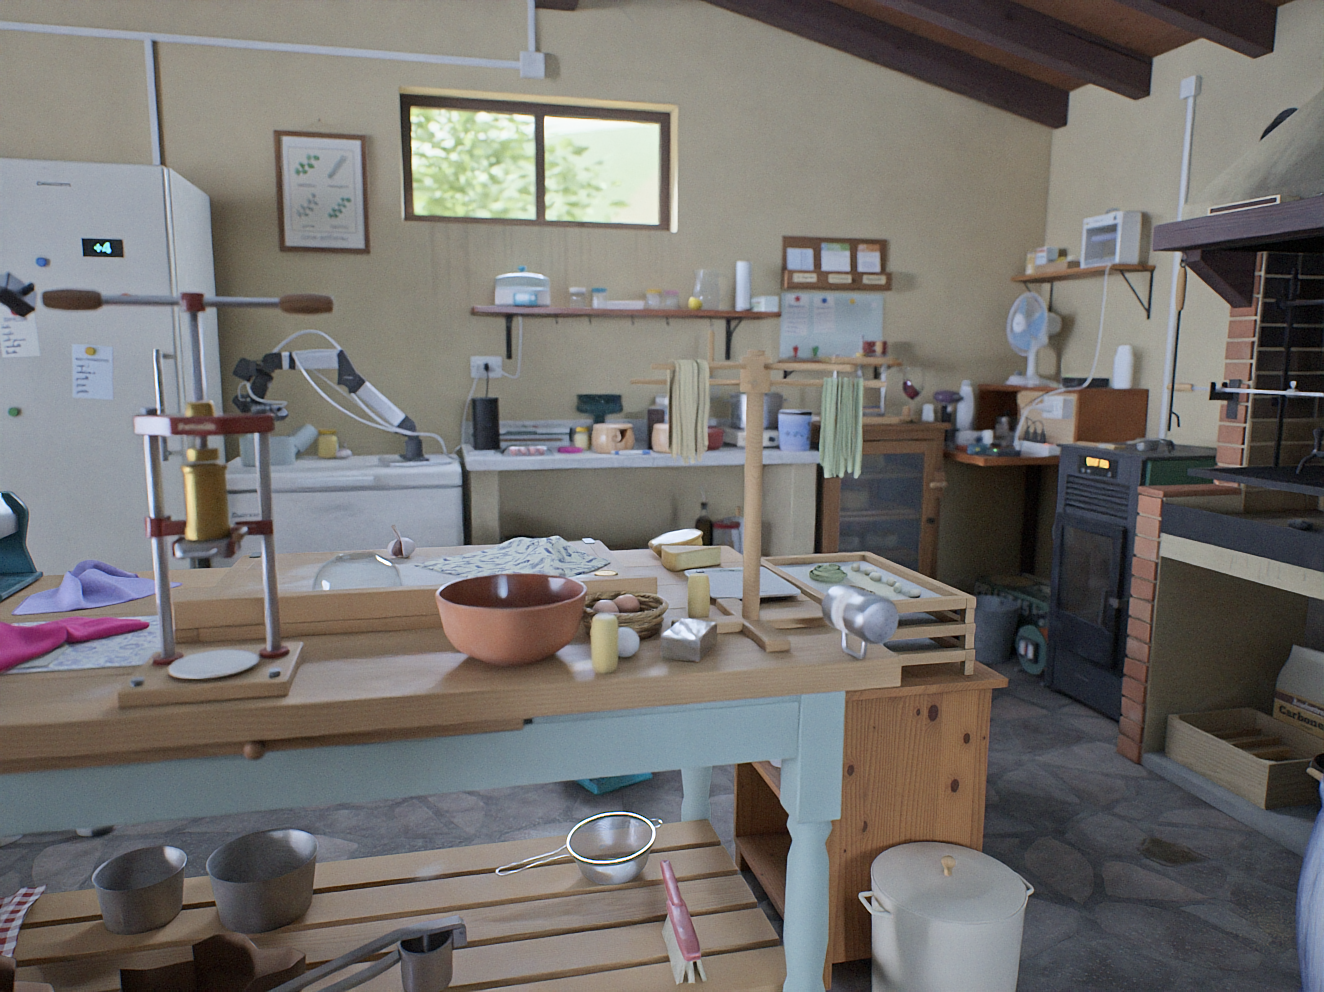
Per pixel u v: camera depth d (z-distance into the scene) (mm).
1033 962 1964
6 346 2799
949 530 4446
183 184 3045
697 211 3943
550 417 3925
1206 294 3453
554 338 3880
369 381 3735
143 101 3410
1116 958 1976
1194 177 3491
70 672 1314
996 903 1634
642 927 1746
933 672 1880
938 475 3738
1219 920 2112
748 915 1786
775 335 4102
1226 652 2925
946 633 1842
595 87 3772
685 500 4117
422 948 1565
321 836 2455
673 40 3817
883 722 1805
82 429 2880
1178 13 3057
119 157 3418
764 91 3935
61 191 2775
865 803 1822
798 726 1446
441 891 1859
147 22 3377
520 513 3954
